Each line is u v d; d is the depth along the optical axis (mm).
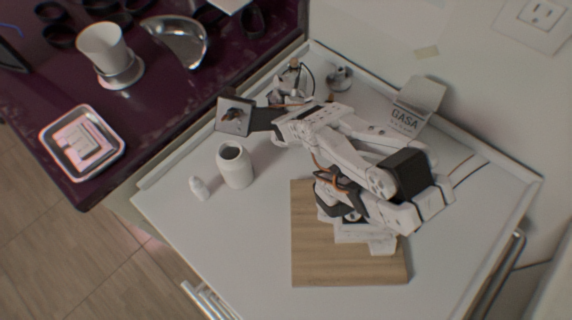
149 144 496
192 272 1270
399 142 262
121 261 1298
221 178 520
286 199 500
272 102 438
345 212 381
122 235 1349
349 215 387
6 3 676
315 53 643
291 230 458
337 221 415
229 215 490
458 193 495
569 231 467
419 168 234
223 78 554
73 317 1205
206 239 474
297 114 372
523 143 484
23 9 663
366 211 279
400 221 233
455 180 505
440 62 488
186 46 592
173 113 522
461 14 417
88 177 452
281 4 597
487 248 455
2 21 648
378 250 426
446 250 455
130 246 1326
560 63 375
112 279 1266
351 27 564
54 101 543
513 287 648
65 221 1386
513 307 597
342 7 545
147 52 590
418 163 233
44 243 1343
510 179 503
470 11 406
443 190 237
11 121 526
